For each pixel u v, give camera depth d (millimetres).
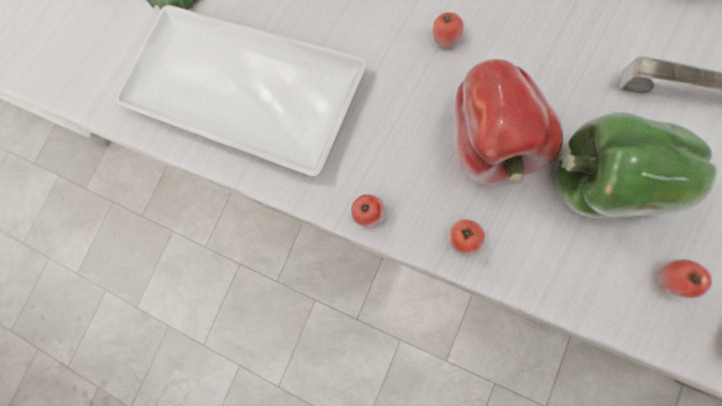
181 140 407
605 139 265
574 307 310
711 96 326
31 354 1400
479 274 328
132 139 418
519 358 1127
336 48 398
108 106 433
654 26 347
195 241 1384
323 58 383
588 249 317
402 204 352
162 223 1423
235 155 392
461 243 310
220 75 408
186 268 1368
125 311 1373
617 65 345
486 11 379
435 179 352
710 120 322
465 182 346
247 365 1258
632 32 349
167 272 1377
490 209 338
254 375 1247
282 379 1230
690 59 336
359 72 365
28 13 486
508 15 374
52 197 1533
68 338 1389
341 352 1217
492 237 332
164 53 427
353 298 1247
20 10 490
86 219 1483
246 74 403
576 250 319
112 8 464
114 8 463
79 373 1352
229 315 1304
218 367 1273
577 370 1095
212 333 1301
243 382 1248
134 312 1366
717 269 298
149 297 1368
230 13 431
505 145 272
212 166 393
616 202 263
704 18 341
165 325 1336
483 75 295
